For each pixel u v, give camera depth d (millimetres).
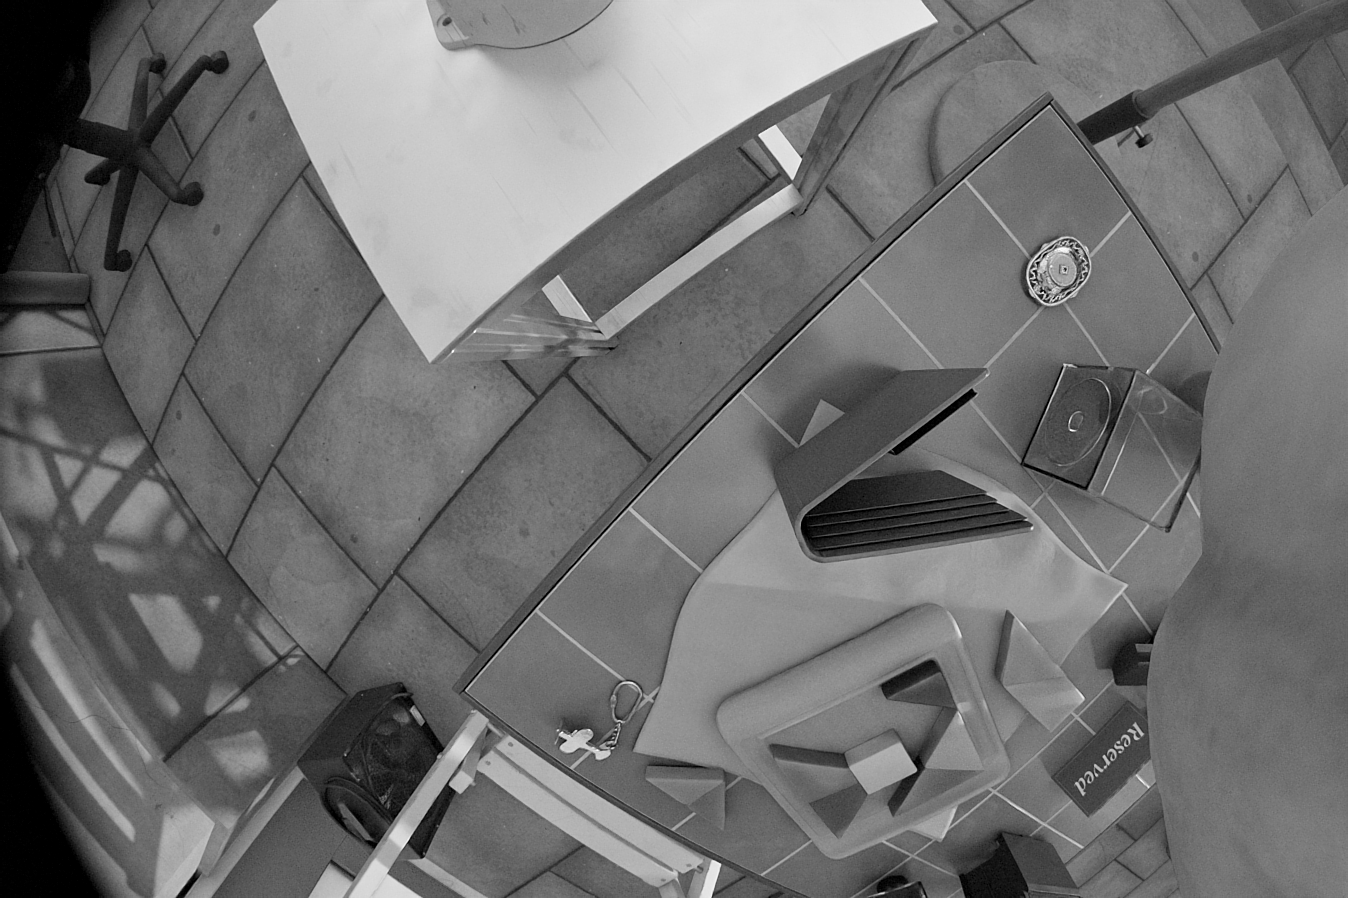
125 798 326
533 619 322
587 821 635
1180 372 369
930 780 363
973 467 352
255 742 665
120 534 586
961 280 329
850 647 349
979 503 256
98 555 506
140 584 590
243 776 587
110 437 644
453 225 327
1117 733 409
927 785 364
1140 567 393
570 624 327
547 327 555
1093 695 410
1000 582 370
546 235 341
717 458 324
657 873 669
